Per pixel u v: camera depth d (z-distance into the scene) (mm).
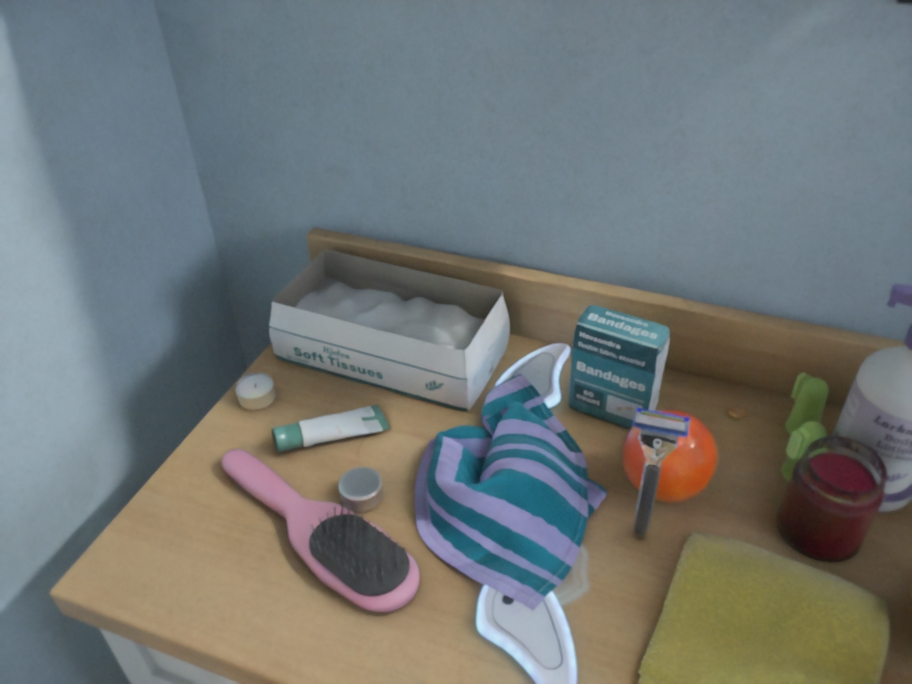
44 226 758
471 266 849
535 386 798
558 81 722
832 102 649
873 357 645
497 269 844
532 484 660
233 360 1113
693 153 717
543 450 699
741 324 770
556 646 580
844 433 669
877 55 616
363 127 828
